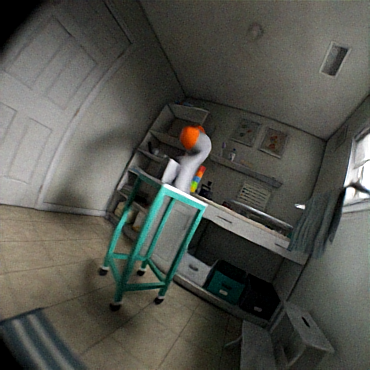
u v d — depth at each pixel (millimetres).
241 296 1352
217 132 2143
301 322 589
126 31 993
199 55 1447
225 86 1815
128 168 1892
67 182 1213
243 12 820
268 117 2035
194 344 714
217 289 1263
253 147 1998
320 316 638
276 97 1609
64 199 1232
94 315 560
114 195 1839
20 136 670
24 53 437
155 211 730
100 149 1457
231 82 1701
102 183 1660
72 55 746
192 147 960
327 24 636
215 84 1851
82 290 653
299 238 675
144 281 1108
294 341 696
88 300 621
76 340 383
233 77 1605
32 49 468
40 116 756
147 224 714
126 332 581
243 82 1619
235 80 1641
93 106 1160
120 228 917
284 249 1175
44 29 455
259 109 1966
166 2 868
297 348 630
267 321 1105
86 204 1528
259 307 1163
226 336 886
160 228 1178
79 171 1308
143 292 973
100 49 915
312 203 714
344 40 669
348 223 812
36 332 286
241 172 1962
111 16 790
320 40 773
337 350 401
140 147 1937
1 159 577
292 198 1780
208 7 856
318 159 1802
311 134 1880
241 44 1134
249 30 899
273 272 1636
